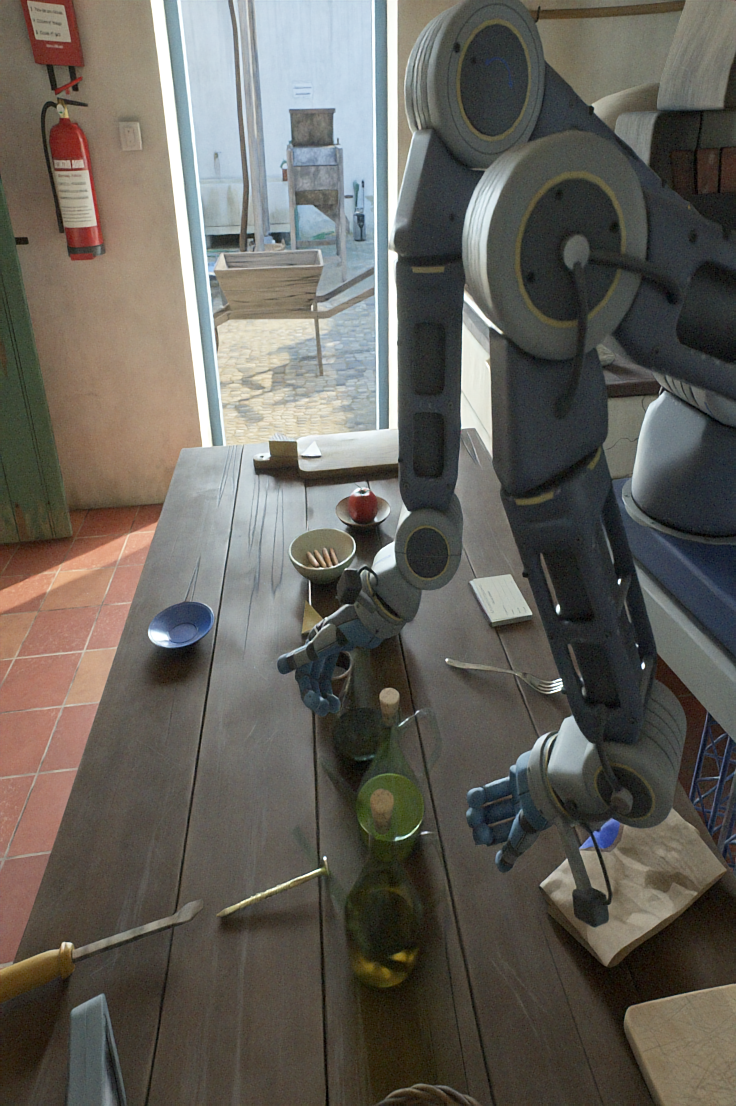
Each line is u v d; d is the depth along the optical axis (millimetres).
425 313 581
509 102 524
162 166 2785
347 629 714
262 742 922
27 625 2548
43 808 1878
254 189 6742
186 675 1034
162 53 2738
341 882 754
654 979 666
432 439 627
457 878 755
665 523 735
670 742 508
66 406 3092
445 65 506
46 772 1980
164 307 2986
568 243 363
